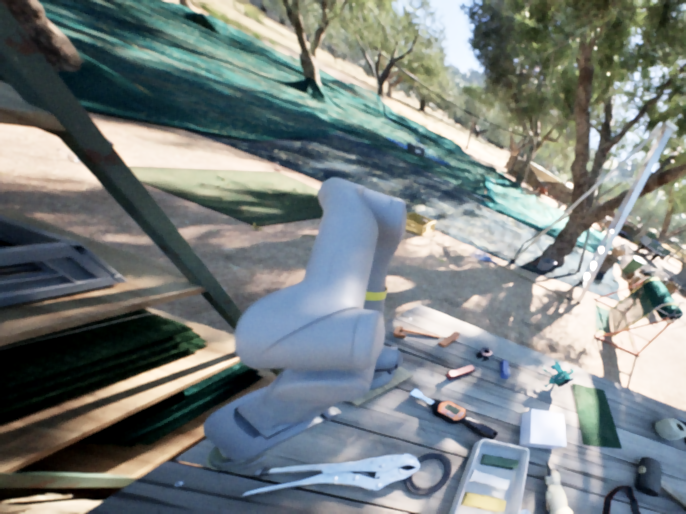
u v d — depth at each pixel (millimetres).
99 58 2630
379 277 319
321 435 419
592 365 2326
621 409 836
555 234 5932
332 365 161
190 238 1443
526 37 2672
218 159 2186
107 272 415
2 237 386
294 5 4734
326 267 169
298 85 5805
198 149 2167
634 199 2415
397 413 502
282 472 356
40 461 610
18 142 1423
